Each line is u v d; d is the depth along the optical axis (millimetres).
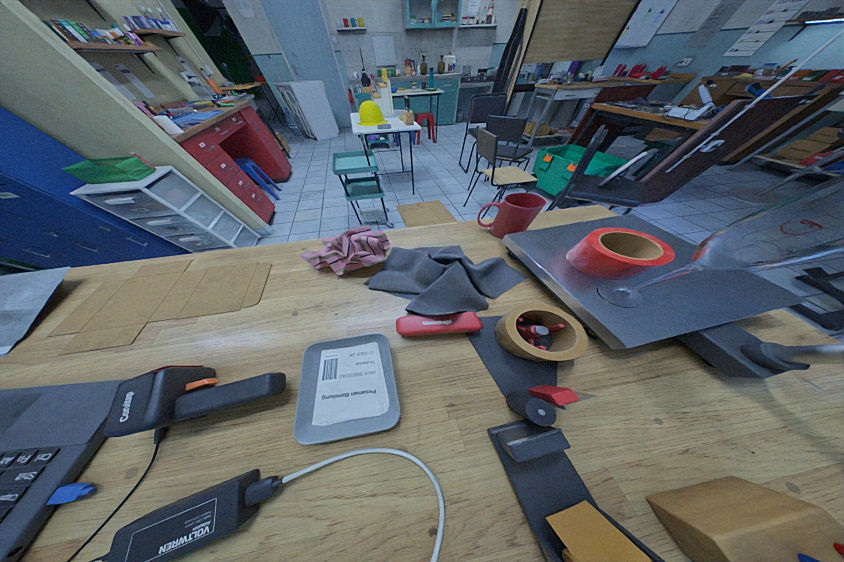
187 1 3131
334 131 3856
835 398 221
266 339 290
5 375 268
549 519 156
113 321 317
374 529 171
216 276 376
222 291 351
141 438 218
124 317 321
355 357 262
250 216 1583
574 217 469
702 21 2544
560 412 221
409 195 2211
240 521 162
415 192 2254
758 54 2258
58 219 1015
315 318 311
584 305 253
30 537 170
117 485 194
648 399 226
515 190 2208
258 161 2262
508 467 184
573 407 223
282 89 3173
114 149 1050
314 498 184
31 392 237
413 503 180
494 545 163
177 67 1974
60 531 176
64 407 226
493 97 2095
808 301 1174
